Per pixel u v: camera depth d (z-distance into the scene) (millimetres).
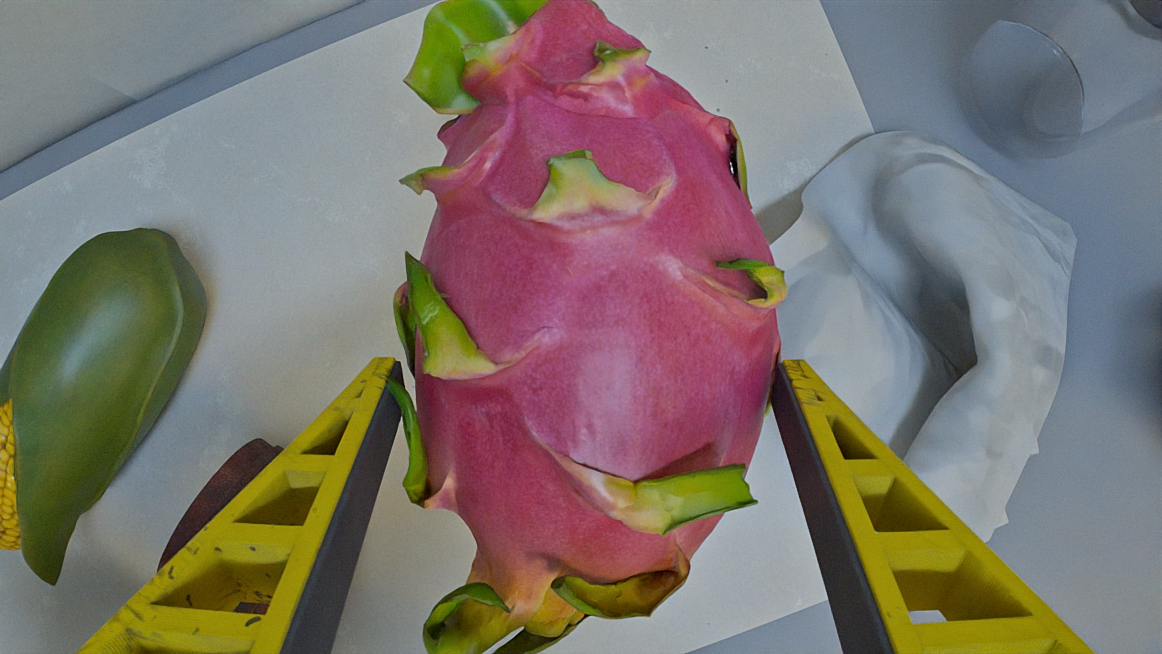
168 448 278
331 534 94
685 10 275
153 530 278
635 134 116
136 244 234
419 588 276
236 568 95
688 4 275
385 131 277
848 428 112
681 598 274
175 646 81
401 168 277
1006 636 77
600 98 117
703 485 110
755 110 274
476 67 121
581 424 111
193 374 278
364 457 109
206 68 285
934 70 274
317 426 113
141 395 237
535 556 126
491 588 129
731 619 273
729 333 117
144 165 279
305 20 281
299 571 87
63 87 250
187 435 278
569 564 127
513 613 136
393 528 276
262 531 93
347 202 277
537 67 119
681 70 275
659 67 275
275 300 278
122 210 279
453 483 128
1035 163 273
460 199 121
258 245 278
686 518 111
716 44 275
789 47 274
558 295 110
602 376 110
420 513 276
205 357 278
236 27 265
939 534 91
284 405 277
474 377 113
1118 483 271
